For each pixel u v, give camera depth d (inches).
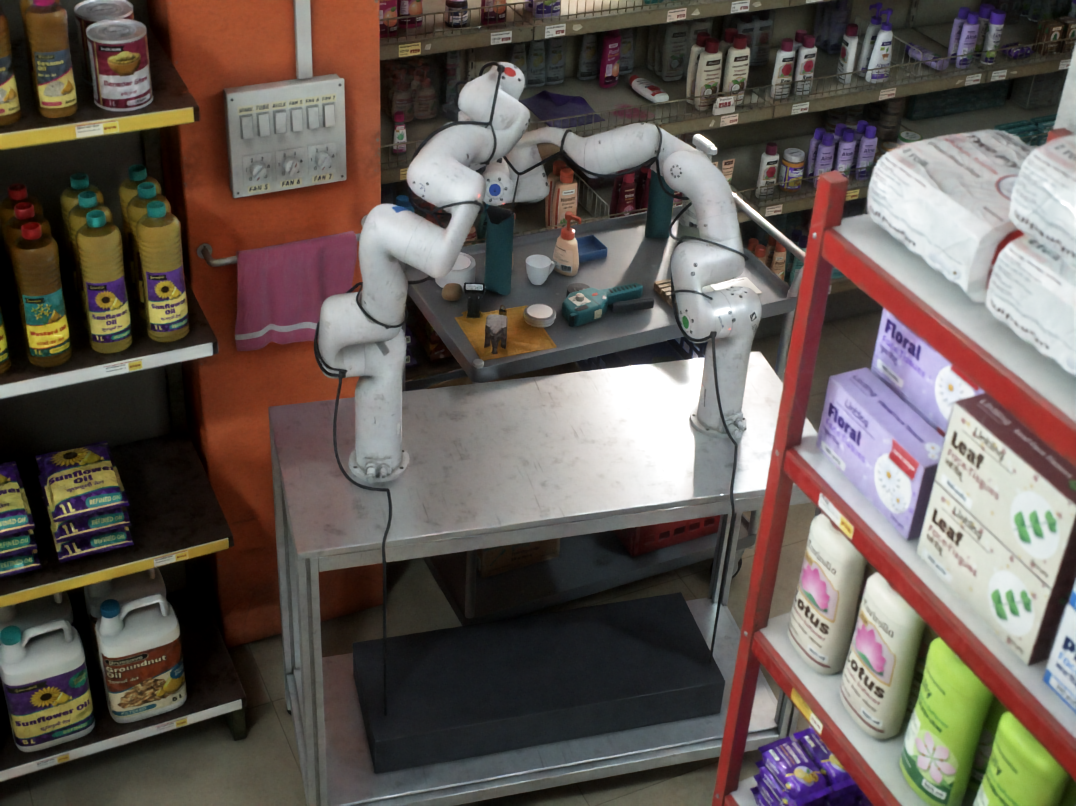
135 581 131.95
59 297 106.82
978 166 66.63
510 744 130.08
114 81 100.10
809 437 77.75
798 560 162.93
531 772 128.90
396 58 153.00
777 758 87.72
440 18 158.90
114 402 131.01
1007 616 64.97
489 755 129.91
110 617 125.59
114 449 132.73
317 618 111.55
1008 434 63.55
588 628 137.97
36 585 117.63
